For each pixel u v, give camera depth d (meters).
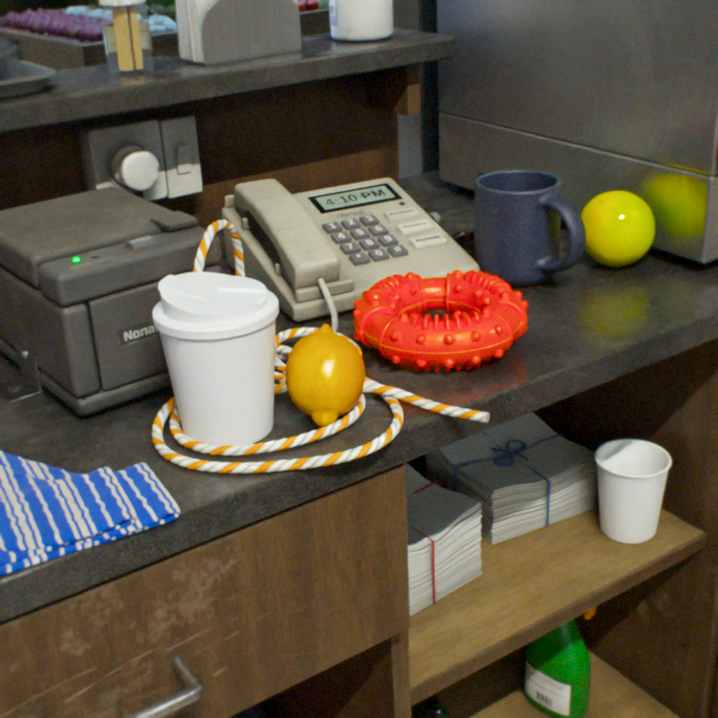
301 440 0.764
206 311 0.725
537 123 1.173
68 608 0.675
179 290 0.747
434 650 1.007
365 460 0.772
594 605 1.081
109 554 0.673
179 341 0.729
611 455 1.172
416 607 1.058
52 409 0.840
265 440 0.778
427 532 1.050
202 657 0.751
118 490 0.702
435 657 0.998
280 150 1.266
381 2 1.184
